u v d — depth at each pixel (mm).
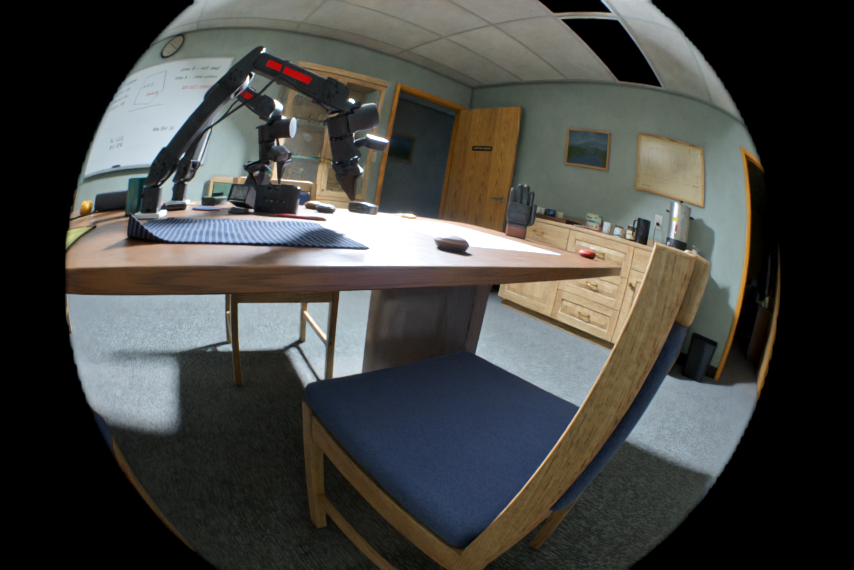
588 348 2450
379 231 861
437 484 410
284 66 616
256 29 2285
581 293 2616
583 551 615
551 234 2835
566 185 3206
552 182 3334
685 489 732
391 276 485
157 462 634
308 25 2435
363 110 728
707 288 2045
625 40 1612
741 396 1425
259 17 2038
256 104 860
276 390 1336
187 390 1106
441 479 422
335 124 714
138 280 267
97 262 230
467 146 4015
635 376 197
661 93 2158
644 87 2299
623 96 2534
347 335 2065
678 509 610
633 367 199
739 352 2612
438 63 3397
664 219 2395
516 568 598
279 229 638
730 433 985
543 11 1723
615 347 211
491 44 2623
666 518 600
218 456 835
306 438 623
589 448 218
